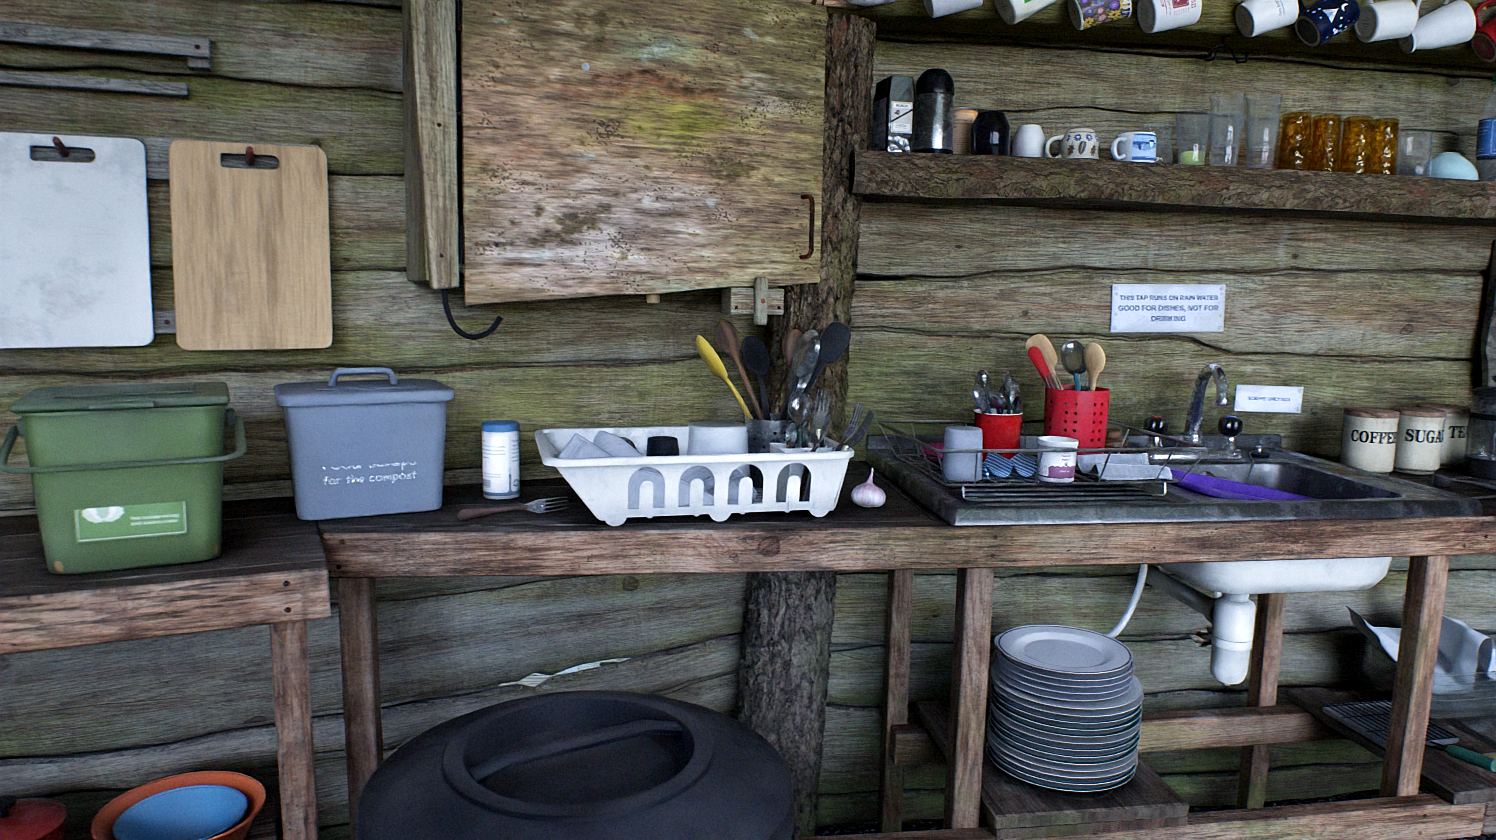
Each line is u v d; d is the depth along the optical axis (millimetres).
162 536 1274
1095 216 2188
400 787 1073
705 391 2070
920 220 2141
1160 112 2197
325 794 1819
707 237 1744
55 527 1213
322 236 1652
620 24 1625
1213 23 1958
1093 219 2188
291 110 1653
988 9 1902
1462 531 1701
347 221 1714
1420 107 2242
